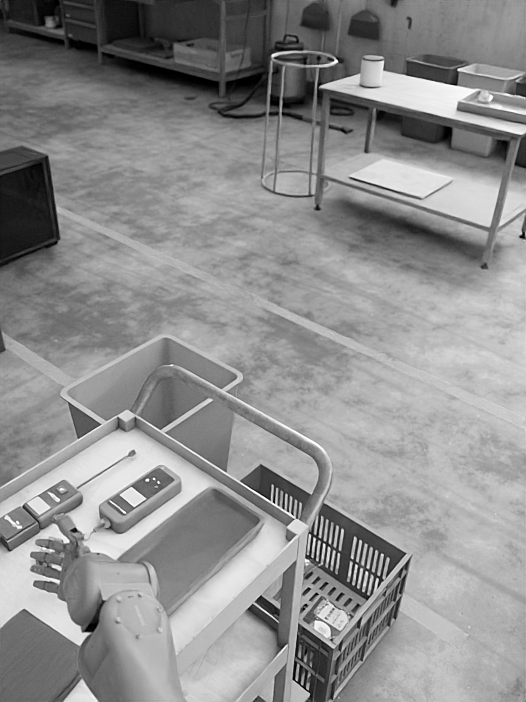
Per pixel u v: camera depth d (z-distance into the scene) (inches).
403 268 146.98
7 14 353.91
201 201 172.78
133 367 79.54
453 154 208.36
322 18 237.16
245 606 43.14
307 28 245.94
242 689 50.68
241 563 44.91
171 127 220.73
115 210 166.57
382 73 166.38
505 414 108.02
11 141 204.74
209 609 42.05
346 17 234.57
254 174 189.24
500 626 77.40
